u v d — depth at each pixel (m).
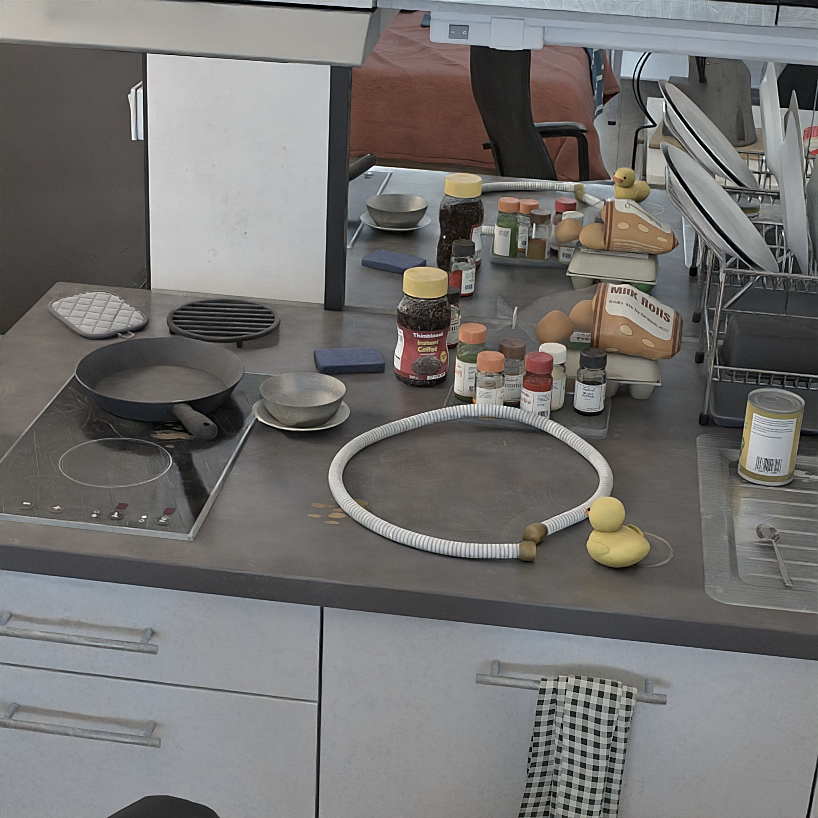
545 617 1.834
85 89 4.491
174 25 1.842
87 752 2.029
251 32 1.831
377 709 1.941
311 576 1.859
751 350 2.285
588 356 2.262
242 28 1.834
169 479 2.056
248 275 2.666
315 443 2.184
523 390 2.244
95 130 4.536
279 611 1.903
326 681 1.934
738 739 1.888
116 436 2.164
